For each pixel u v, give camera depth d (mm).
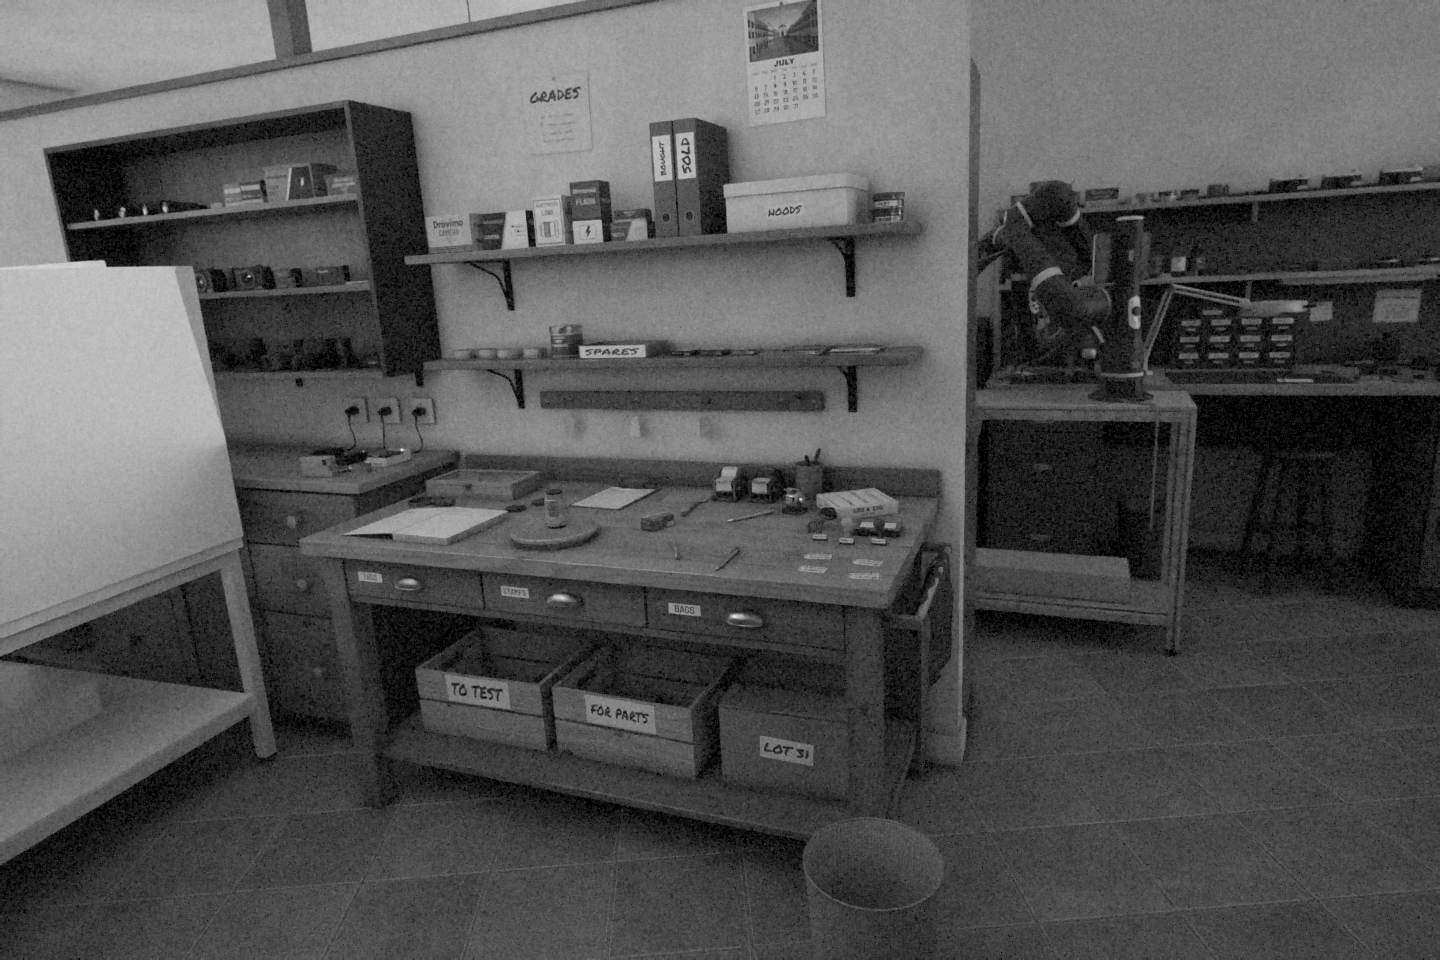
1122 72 3697
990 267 4073
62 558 2021
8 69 4512
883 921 1495
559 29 2346
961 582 2345
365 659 2282
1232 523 3951
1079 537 3619
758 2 2140
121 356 2143
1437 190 3392
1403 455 3342
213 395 2393
